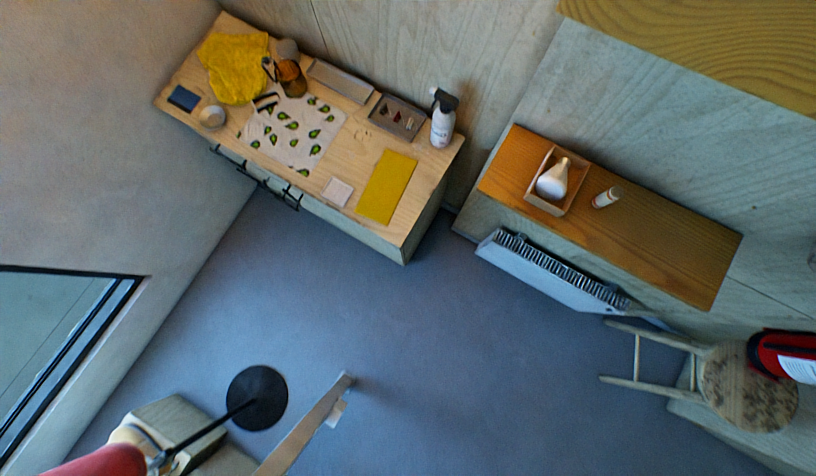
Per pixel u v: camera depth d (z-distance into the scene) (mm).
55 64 937
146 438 1492
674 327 1731
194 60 1186
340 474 1735
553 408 1763
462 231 1864
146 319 1776
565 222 715
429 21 774
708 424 1517
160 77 1194
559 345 1821
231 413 1541
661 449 1715
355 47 1023
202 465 1544
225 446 1730
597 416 1750
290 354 1855
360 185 1080
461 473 1719
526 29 660
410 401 1791
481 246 1640
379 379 1816
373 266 1933
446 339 1845
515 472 1713
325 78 1154
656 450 1714
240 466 1662
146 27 1080
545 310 1857
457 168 1414
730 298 967
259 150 1113
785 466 1301
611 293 1353
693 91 493
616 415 1748
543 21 627
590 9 248
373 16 859
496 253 1556
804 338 1046
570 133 703
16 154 963
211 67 1141
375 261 1938
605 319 1821
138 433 1487
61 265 1233
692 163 608
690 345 1329
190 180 1553
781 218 620
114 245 1377
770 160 530
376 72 1085
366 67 1090
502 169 741
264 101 1147
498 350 1826
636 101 554
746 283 860
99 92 1057
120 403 1836
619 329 1827
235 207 1963
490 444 1740
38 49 894
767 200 599
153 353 1879
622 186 726
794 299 819
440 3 713
